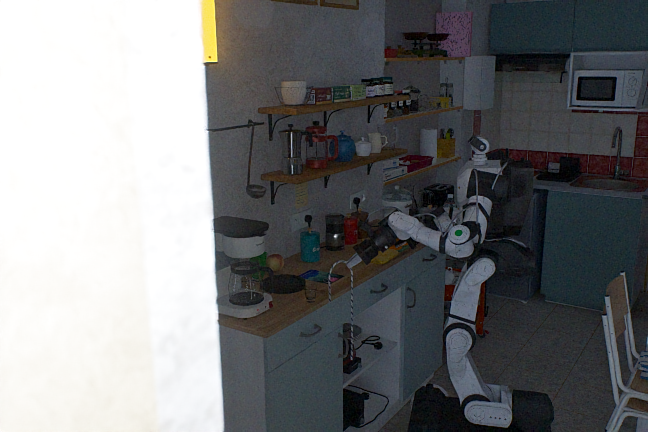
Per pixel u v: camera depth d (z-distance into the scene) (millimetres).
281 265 2836
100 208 181
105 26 175
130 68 184
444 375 3770
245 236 2290
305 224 3141
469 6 4543
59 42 164
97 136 178
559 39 4624
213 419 235
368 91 3263
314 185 3184
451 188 4687
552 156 5212
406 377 3305
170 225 205
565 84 5041
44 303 170
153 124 194
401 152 3480
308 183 3138
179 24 197
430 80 4580
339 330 2663
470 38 4431
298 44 2929
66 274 175
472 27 4639
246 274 2341
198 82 207
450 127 4741
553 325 4445
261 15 2690
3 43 152
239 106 2647
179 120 202
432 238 2369
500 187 2413
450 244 2324
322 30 3074
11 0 153
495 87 5184
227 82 2569
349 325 3344
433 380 3713
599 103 4591
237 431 2432
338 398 2729
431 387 3140
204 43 2270
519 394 2857
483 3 4758
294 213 3071
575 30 4552
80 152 174
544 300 4900
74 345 180
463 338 2769
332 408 2697
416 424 2891
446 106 4476
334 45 3176
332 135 2959
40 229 167
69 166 171
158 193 199
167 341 210
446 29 4473
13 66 155
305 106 2779
